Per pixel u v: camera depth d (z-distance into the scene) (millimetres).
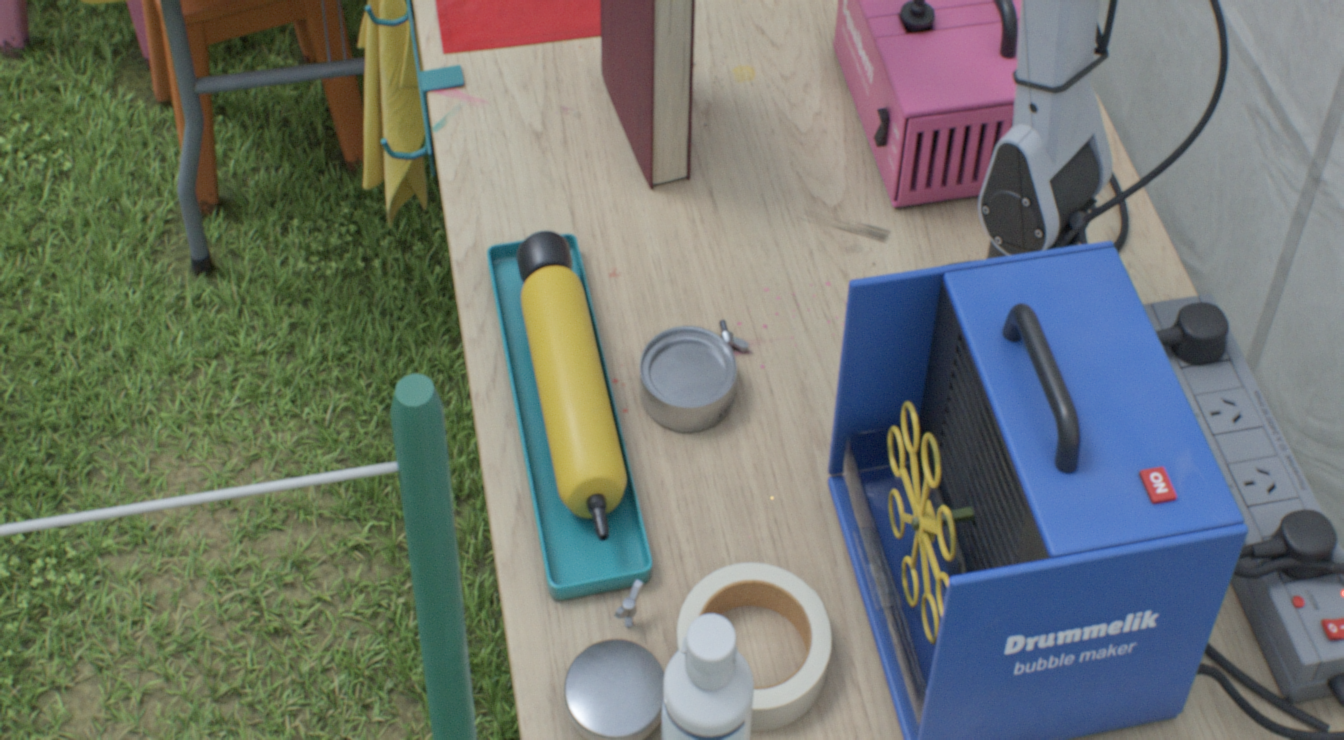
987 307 1144
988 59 1448
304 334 2393
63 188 2545
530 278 1346
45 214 2522
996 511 1118
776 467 1300
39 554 2137
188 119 2280
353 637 2096
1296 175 1516
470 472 2241
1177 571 1050
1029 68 1230
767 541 1258
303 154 2616
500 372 1350
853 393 1225
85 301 2385
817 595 1201
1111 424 1085
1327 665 1160
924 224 1464
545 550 1244
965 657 1061
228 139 2626
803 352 1372
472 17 1615
